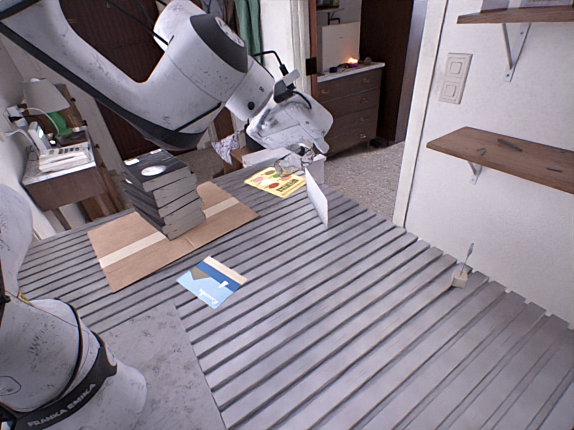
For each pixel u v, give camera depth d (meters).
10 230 0.309
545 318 0.562
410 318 0.581
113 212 2.504
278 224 0.865
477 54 0.896
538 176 0.707
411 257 0.712
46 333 0.322
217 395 0.492
